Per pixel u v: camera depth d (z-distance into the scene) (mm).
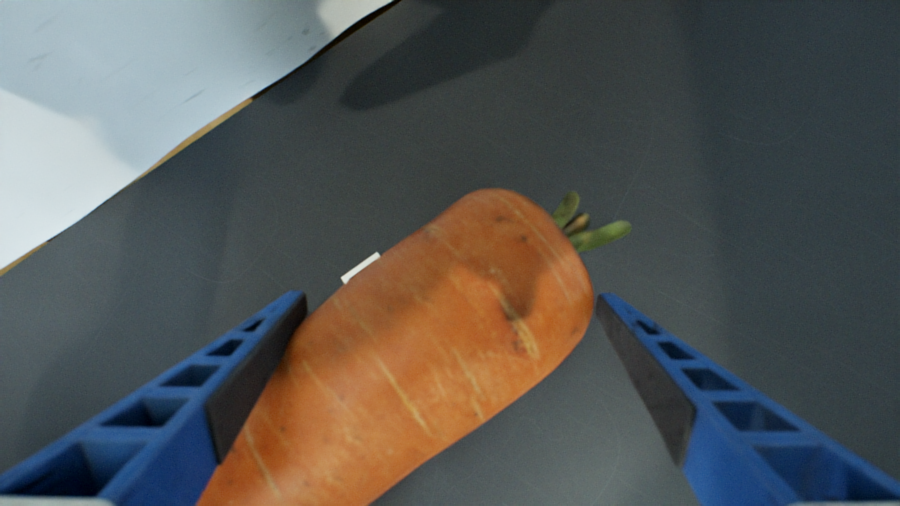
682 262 383
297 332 120
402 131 453
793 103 401
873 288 356
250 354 97
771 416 78
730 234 383
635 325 111
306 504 106
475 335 114
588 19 452
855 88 396
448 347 112
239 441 106
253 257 445
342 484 108
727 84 414
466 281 117
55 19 335
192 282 448
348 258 429
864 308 354
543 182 418
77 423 431
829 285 362
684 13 438
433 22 479
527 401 376
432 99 457
